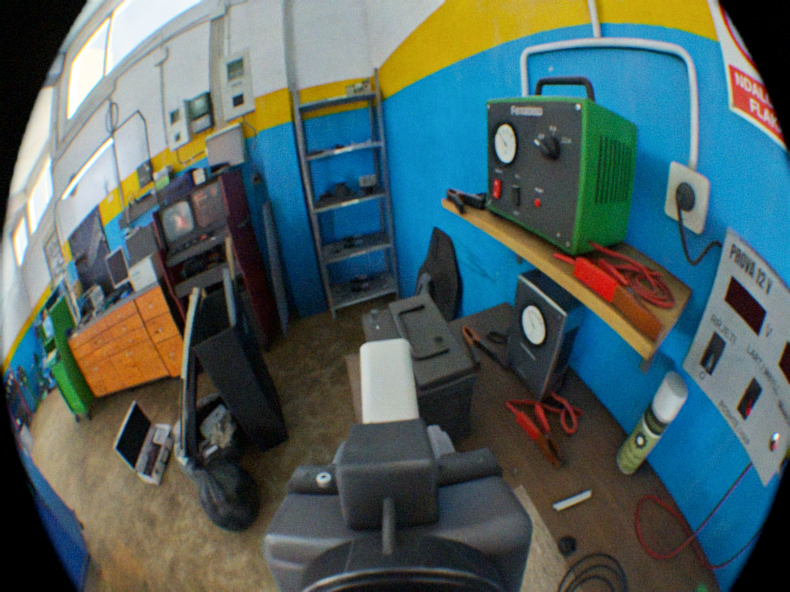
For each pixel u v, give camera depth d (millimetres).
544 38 394
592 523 307
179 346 1719
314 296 2462
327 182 2244
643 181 308
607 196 291
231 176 1605
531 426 486
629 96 266
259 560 857
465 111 834
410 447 78
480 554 55
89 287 1393
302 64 1670
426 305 573
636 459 326
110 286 1587
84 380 1224
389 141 1859
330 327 2353
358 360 740
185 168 1643
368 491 67
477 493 79
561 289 491
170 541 752
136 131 1189
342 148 1854
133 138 1199
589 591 210
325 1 1423
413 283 2073
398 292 2546
